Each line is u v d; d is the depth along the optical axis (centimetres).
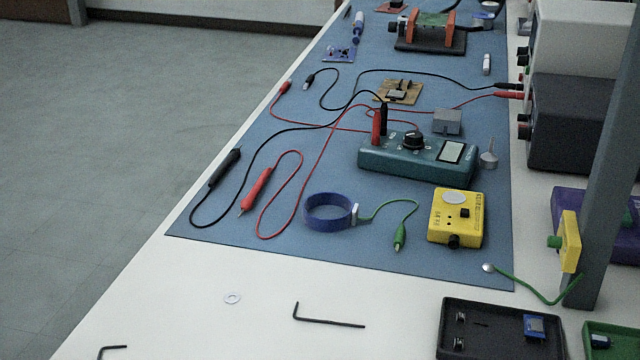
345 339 56.4
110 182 229.2
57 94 300.0
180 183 228.7
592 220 54.6
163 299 60.9
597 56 89.9
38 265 187.3
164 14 392.9
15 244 196.3
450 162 77.9
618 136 50.1
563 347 53.8
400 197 76.8
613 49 88.9
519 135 82.1
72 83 312.1
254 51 354.5
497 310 58.5
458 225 67.9
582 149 79.0
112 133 263.9
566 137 78.7
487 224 71.9
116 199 219.2
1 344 159.5
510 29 136.9
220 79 317.4
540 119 78.4
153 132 264.9
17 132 264.5
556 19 89.0
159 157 245.8
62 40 370.3
